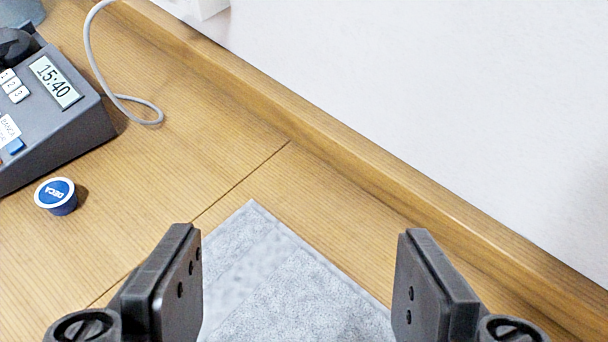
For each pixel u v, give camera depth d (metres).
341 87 0.473
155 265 0.094
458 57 0.353
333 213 0.491
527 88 0.329
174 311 0.095
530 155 0.363
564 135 0.331
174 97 0.595
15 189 0.493
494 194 0.417
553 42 0.296
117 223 0.477
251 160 0.533
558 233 0.393
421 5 0.347
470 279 0.448
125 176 0.514
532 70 0.317
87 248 0.458
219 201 0.497
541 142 0.348
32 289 0.430
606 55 0.279
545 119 0.334
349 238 0.473
